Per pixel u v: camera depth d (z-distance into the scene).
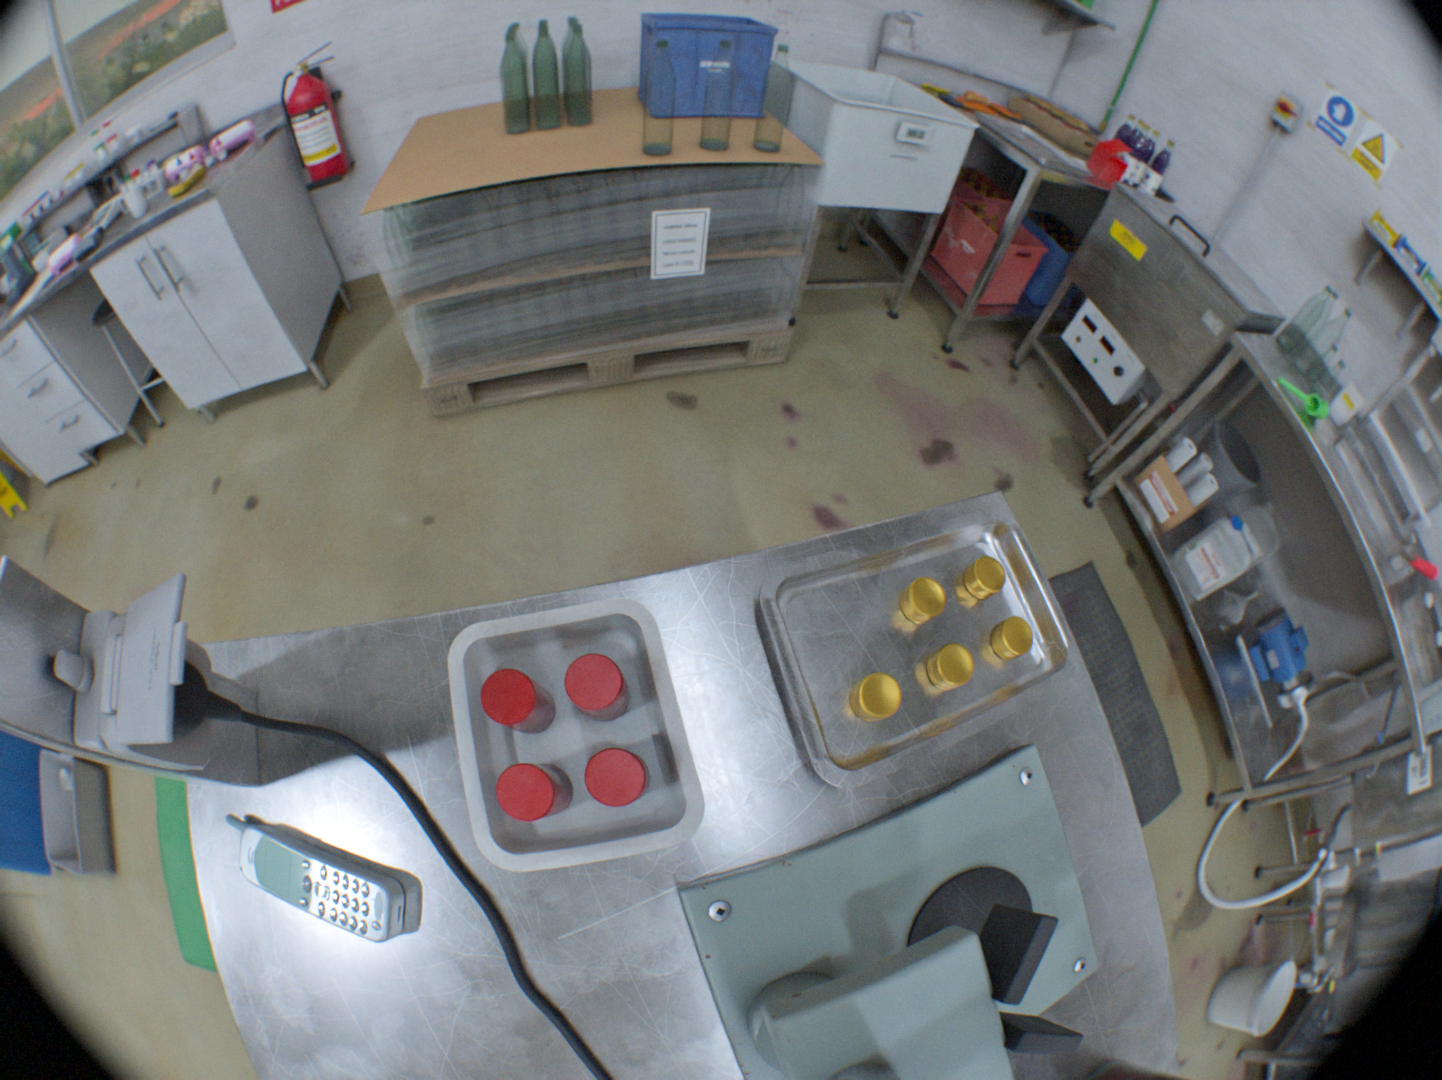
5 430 0.702
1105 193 1.261
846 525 1.419
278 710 0.266
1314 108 0.516
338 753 0.261
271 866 0.186
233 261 0.961
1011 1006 0.178
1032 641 0.333
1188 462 1.348
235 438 1.370
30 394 0.698
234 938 0.152
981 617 0.362
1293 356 0.920
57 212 0.646
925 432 1.644
